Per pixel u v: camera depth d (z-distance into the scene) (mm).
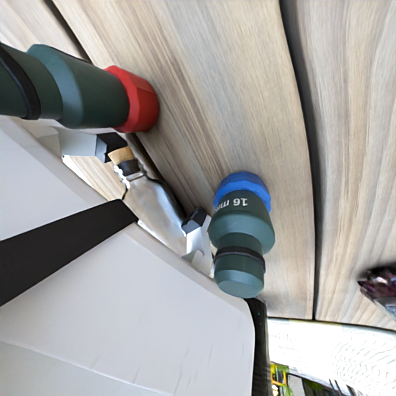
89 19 53
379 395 360
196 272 54
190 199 104
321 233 89
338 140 55
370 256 83
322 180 68
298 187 73
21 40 68
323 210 78
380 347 158
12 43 71
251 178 67
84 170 125
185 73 58
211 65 54
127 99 52
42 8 56
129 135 89
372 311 120
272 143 65
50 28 60
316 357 309
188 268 53
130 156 74
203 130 72
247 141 68
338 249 88
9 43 71
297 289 134
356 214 70
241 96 58
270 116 59
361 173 58
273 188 79
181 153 84
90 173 125
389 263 81
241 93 57
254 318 140
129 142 90
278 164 70
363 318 133
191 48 52
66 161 282
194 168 87
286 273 123
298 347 283
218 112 64
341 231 80
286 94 52
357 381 353
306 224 85
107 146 69
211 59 52
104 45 58
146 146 88
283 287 139
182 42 51
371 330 135
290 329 211
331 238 85
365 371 256
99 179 126
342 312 138
